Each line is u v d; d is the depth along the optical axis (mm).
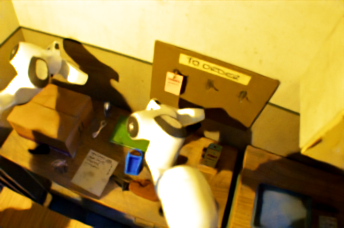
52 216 1018
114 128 1203
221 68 876
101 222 1740
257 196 1009
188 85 1000
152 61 980
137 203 1039
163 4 761
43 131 993
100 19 884
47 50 820
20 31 1056
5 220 966
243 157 1242
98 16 874
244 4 675
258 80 863
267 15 677
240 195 1051
